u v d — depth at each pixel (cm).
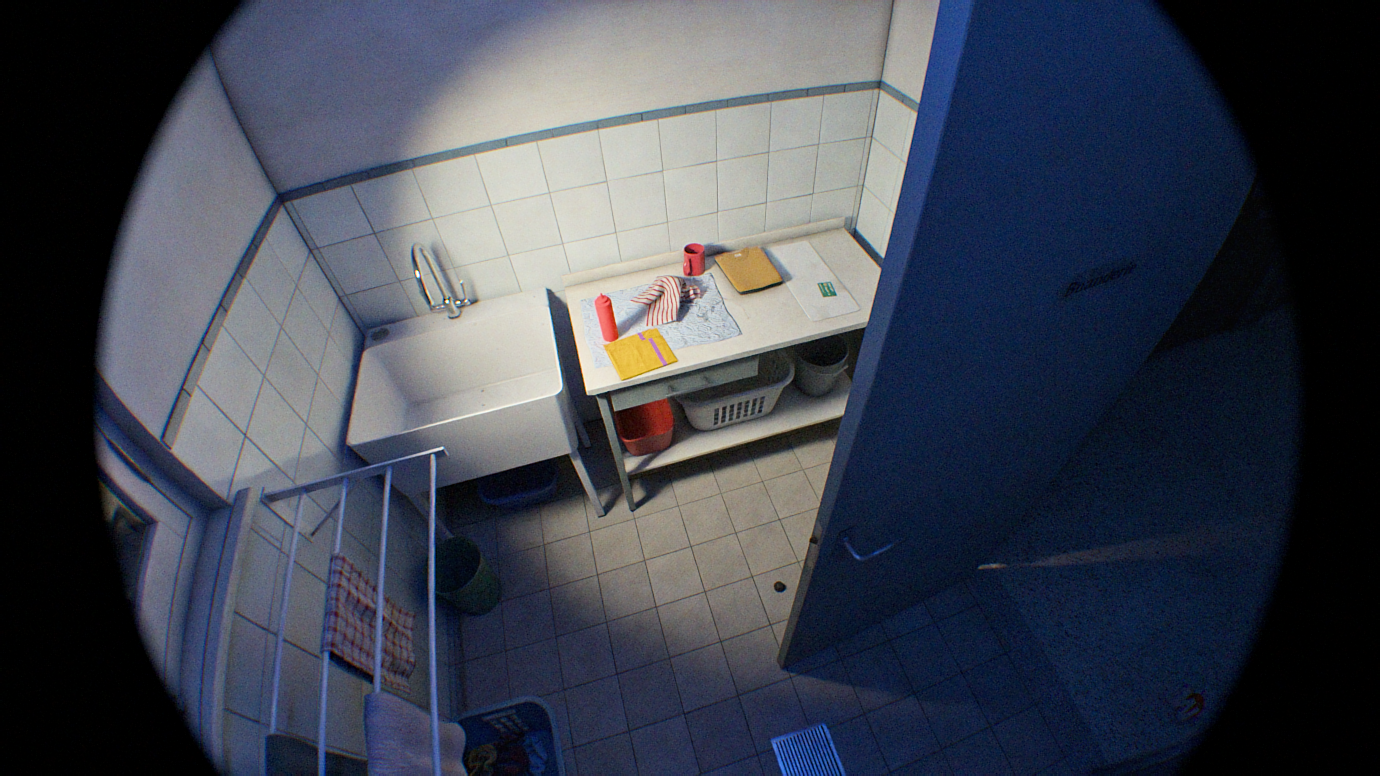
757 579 212.1
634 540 225.4
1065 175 56.0
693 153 183.1
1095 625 190.6
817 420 232.0
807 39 164.5
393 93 141.0
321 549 133.7
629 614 205.1
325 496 142.6
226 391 109.8
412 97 143.5
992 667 184.6
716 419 234.3
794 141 190.5
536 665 193.4
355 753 119.6
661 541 224.6
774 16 156.6
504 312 193.6
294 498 127.5
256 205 135.9
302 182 149.2
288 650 108.2
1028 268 66.3
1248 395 260.0
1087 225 64.6
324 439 149.7
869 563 132.7
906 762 166.8
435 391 206.9
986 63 41.8
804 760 169.2
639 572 216.1
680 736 176.3
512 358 207.2
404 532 189.0
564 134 165.1
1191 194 69.8
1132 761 137.9
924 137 47.8
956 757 166.3
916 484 105.4
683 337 181.9
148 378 85.3
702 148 182.7
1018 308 72.4
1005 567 209.3
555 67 150.2
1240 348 284.3
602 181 180.9
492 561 221.5
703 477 244.5
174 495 92.4
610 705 183.7
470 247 183.5
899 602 184.5
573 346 230.5
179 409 92.6
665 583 212.7
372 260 175.1
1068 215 61.5
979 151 48.8
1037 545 214.4
